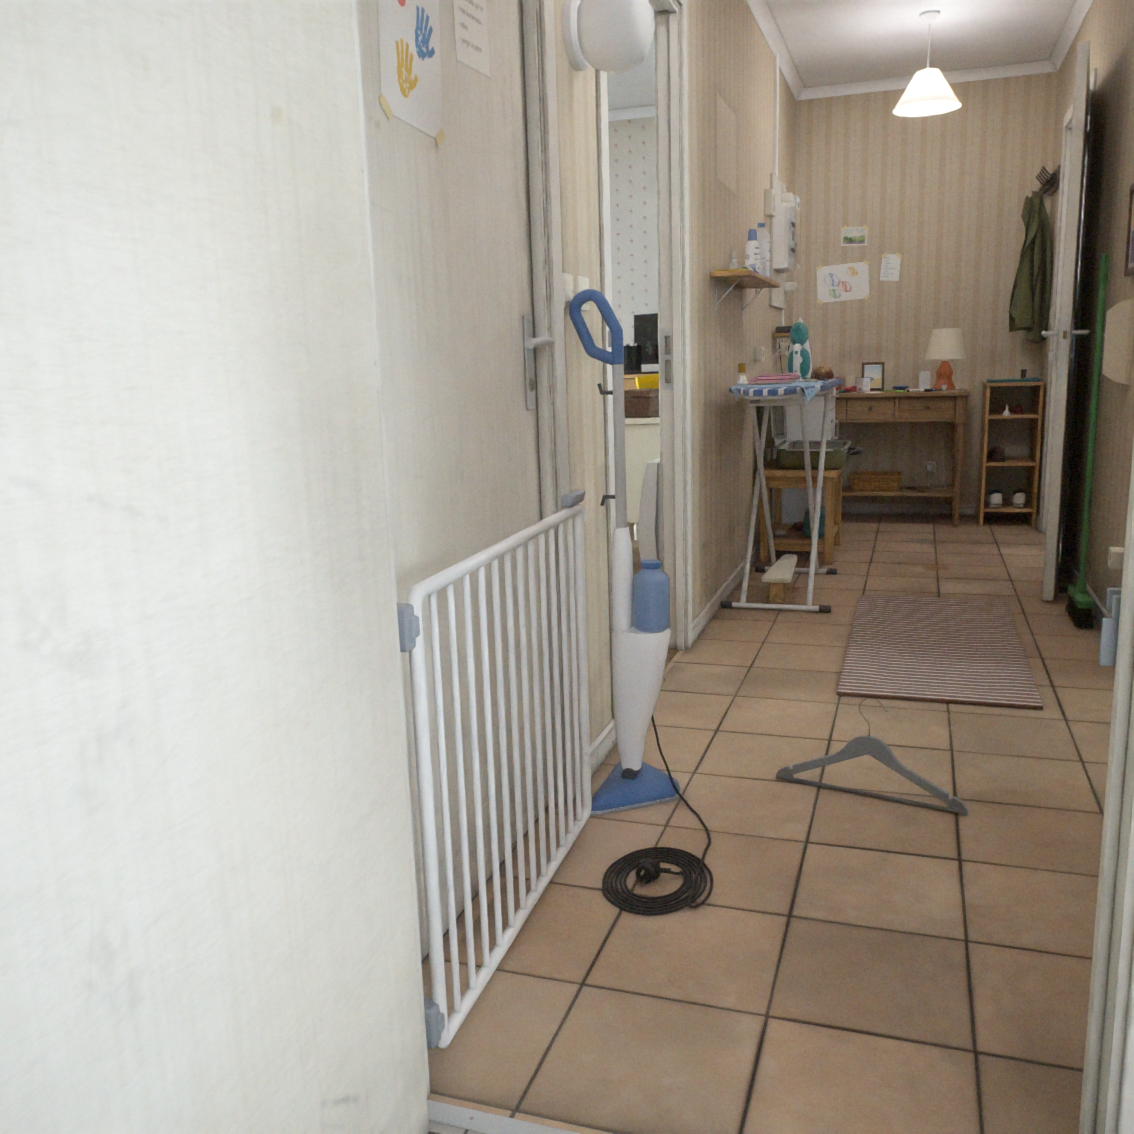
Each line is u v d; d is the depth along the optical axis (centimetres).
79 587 73.2
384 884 121.0
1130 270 330.8
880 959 171.9
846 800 233.0
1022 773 244.5
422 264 165.7
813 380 402.7
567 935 182.2
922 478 619.7
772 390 353.7
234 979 92.6
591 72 235.9
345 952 112.3
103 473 75.1
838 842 213.3
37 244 68.7
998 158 572.5
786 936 179.6
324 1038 108.5
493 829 164.5
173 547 82.9
